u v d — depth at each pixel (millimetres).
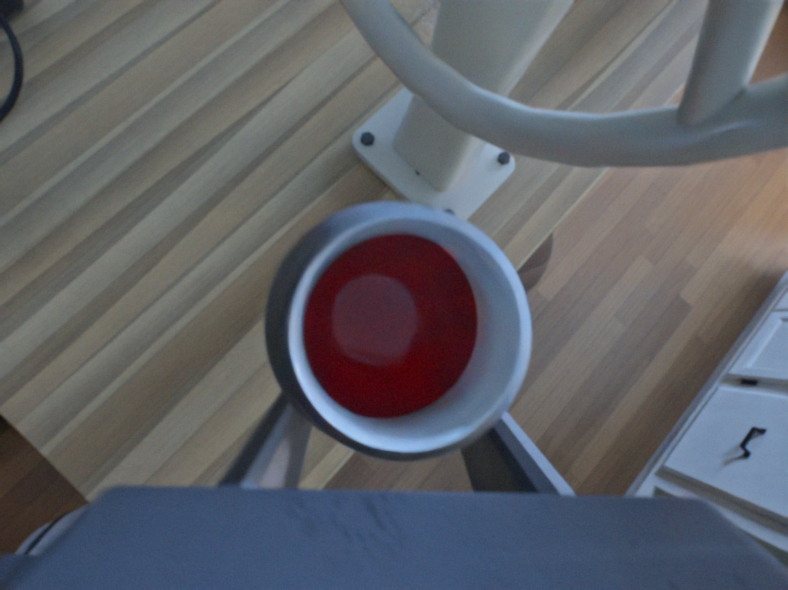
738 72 80
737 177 1426
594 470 1220
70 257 288
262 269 302
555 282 1291
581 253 1316
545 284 1286
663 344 1304
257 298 299
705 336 1325
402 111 318
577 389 1249
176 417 281
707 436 1061
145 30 318
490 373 68
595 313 1292
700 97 87
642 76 365
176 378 285
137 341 285
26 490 1043
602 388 1259
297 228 310
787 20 1553
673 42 375
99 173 299
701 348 1317
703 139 92
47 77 304
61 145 298
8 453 1050
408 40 151
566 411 1236
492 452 76
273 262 304
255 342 294
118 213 296
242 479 59
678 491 1024
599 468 1222
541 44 185
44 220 289
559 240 1313
